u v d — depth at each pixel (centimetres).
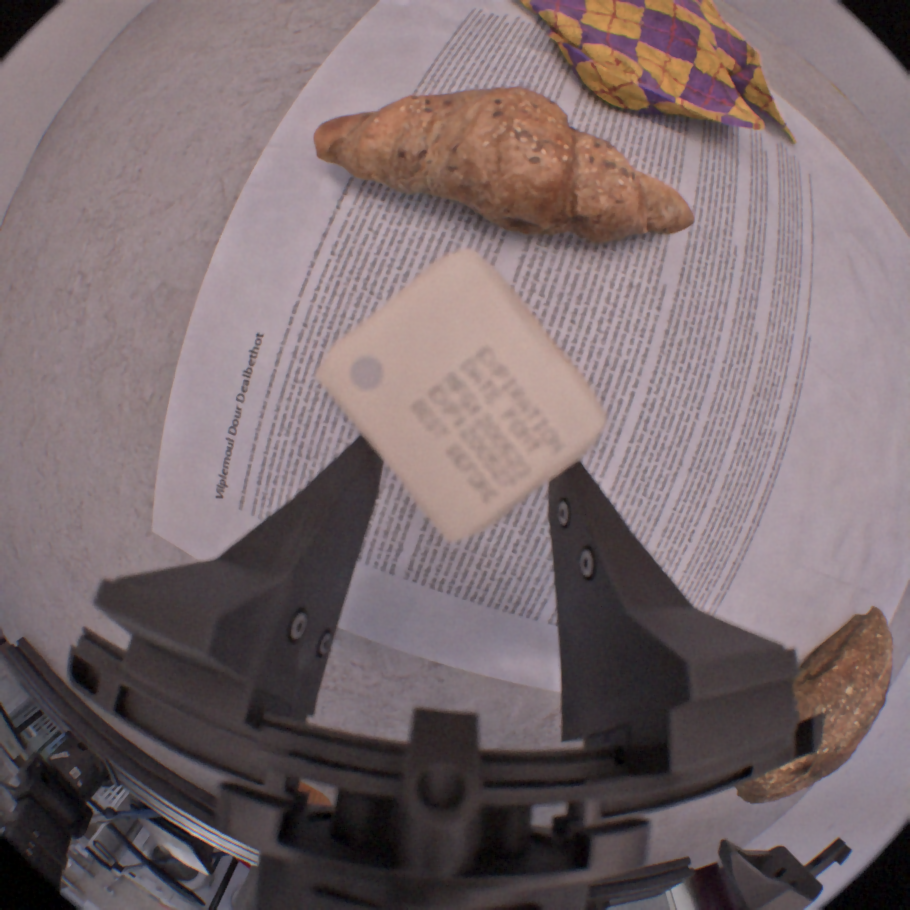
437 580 17.7
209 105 14.7
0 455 18.9
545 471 6.5
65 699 20.9
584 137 11.3
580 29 11.4
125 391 17.3
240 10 12.9
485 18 13.3
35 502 19.1
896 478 15.6
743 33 10.9
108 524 18.6
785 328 15.2
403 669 18.6
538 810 20.2
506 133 10.7
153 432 17.5
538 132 10.6
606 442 16.5
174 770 22.5
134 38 12.4
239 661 5.0
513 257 15.7
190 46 13.5
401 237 15.8
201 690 5.1
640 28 10.7
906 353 14.2
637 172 12.5
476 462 6.6
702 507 16.7
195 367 16.9
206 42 13.5
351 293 16.2
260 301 16.4
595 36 11.8
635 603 6.6
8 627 23.0
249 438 17.2
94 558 19.1
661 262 15.3
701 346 15.7
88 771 15.7
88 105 14.0
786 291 14.9
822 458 16.0
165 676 5.0
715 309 15.4
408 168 12.6
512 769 5.3
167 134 15.0
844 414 15.5
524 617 17.8
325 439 17.1
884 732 14.6
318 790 20.8
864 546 16.5
